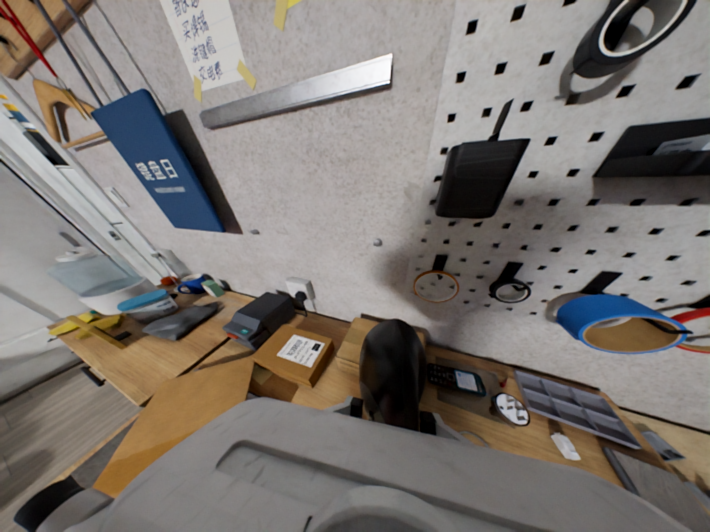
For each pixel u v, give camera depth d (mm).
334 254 442
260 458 67
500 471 69
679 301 235
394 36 202
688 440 338
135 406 966
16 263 976
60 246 1089
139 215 707
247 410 94
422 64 207
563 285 275
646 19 139
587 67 143
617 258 232
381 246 377
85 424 897
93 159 585
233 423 82
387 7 192
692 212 187
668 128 161
